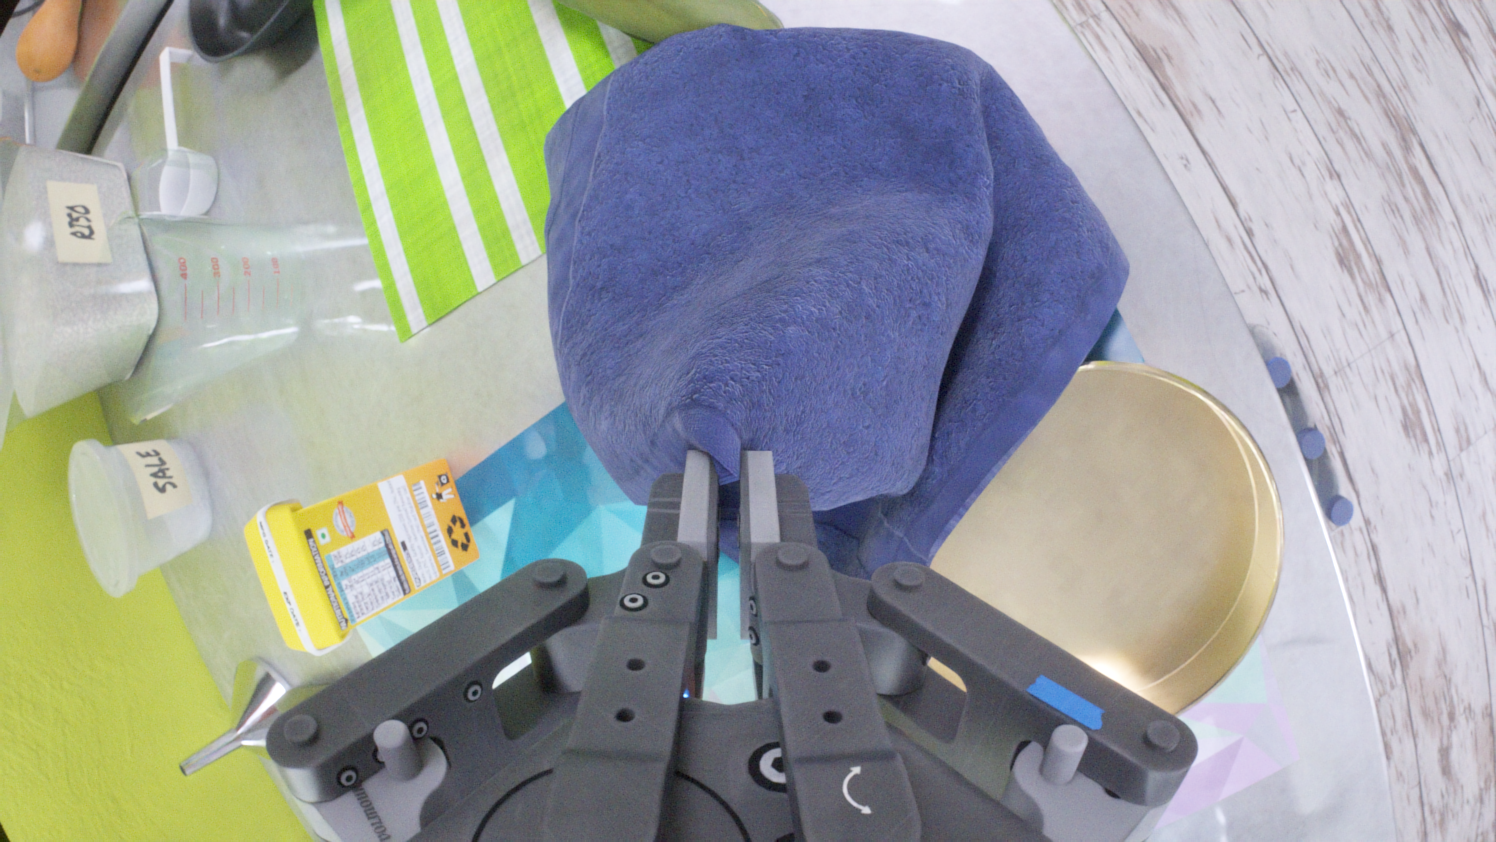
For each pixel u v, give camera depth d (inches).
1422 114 31.26
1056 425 10.42
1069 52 9.61
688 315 8.28
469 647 3.96
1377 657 37.66
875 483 8.17
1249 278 36.91
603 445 8.60
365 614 10.69
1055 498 10.60
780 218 9.40
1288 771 10.42
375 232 13.20
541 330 12.62
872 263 7.79
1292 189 35.14
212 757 14.56
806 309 7.12
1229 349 9.77
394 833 3.04
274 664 16.89
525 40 11.68
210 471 16.29
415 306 13.19
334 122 13.22
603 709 3.40
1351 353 35.70
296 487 15.19
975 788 3.36
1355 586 37.61
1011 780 3.72
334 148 13.31
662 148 9.65
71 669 13.86
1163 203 9.67
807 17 10.51
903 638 4.63
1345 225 34.48
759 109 9.37
